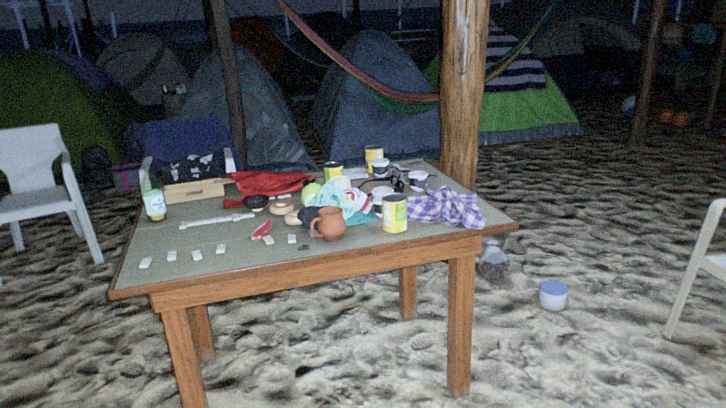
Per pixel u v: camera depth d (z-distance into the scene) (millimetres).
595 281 2624
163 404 1937
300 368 2096
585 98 7310
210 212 1766
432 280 2709
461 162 2606
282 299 2609
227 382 2036
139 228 1661
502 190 3974
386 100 4318
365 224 1599
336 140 4703
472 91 2470
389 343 2221
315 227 1517
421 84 4952
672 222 3251
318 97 6109
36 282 2925
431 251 1598
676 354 2065
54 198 3014
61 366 2185
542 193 3858
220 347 2259
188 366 1525
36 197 3075
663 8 4374
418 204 1675
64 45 15178
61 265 3113
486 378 1985
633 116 4793
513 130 5312
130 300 2681
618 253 2903
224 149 3055
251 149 4640
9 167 3155
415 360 2108
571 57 7523
